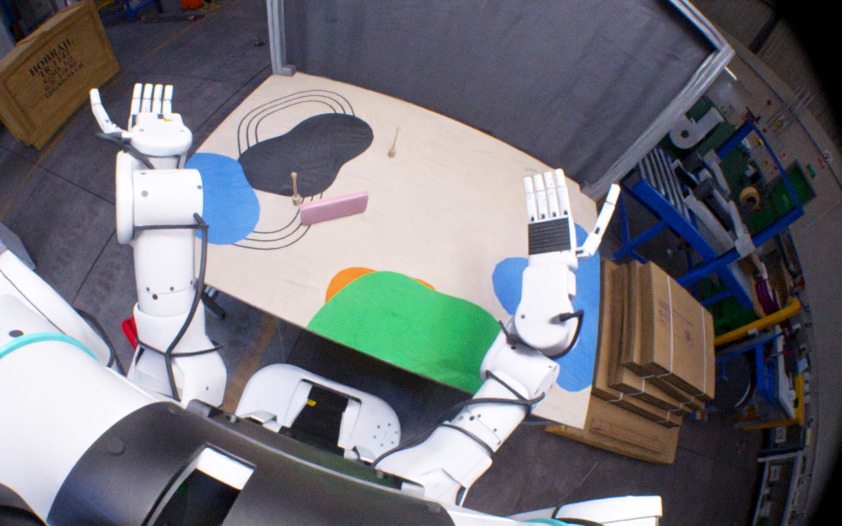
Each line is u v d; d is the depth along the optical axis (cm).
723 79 263.1
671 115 46.0
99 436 6.2
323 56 86.9
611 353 117.9
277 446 11.1
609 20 39.2
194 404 10.8
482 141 90.1
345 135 84.2
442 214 77.2
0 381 5.6
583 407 62.6
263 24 239.1
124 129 173.1
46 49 112.9
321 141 82.5
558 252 40.2
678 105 42.1
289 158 79.3
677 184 115.6
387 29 71.0
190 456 7.4
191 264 32.5
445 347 65.2
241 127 82.6
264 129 82.8
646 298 105.0
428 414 128.4
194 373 33.5
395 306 67.4
